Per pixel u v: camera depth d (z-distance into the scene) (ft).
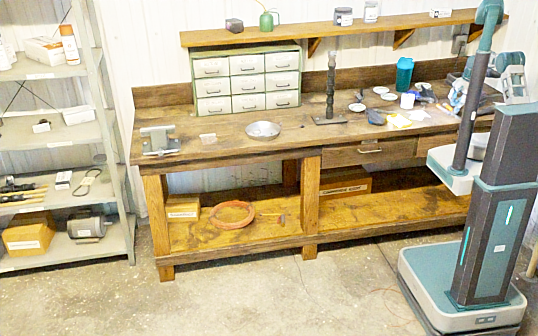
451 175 6.771
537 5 8.771
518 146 6.150
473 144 6.961
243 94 9.682
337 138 8.233
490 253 6.952
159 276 9.206
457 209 9.940
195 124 8.797
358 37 9.764
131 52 9.067
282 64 8.853
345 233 9.511
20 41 8.575
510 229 6.778
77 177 9.541
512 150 6.166
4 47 7.606
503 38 9.616
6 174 9.795
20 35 8.535
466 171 6.738
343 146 8.493
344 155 8.591
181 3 8.805
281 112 9.172
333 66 8.227
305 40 9.519
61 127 8.664
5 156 9.618
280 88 9.080
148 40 8.970
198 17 8.980
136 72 9.268
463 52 10.162
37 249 9.411
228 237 9.316
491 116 8.735
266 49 8.771
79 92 9.195
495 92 9.712
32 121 8.919
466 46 10.327
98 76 9.174
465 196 10.345
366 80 10.116
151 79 9.388
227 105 9.048
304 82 9.871
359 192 10.433
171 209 9.633
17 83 8.963
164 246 8.876
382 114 8.963
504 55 7.125
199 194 10.674
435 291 7.805
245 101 9.075
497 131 6.109
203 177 10.638
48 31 8.622
